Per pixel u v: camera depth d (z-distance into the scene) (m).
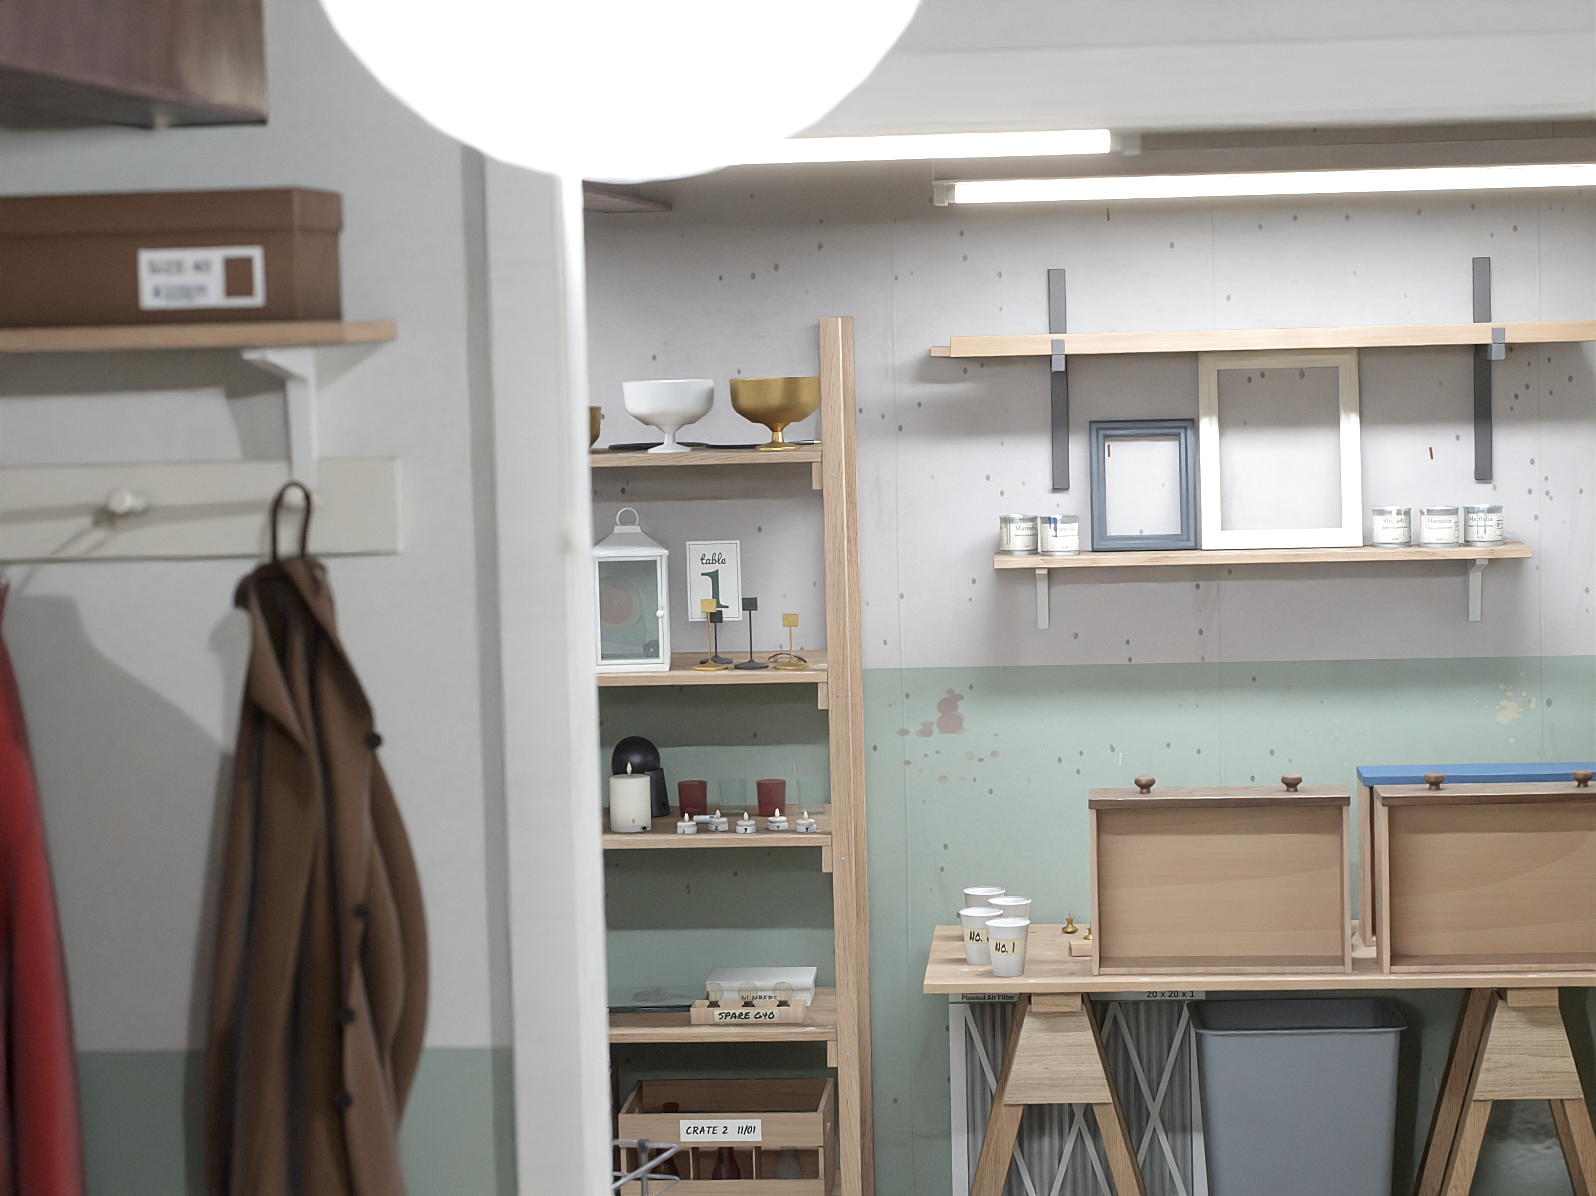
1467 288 6.745
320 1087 3.265
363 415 3.388
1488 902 6.391
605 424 6.893
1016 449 6.836
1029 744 6.883
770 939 6.955
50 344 3.160
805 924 6.947
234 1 3.525
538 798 3.395
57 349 3.161
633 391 6.535
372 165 3.367
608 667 6.541
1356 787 6.842
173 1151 3.465
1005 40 3.311
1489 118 3.325
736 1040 6.535
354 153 3.367
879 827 6.920
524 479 3.369
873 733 6.905
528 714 3.389
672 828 6.630
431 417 3.383
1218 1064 6.438
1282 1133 6.452
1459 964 6.302
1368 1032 6.418
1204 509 6.750
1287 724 6.842
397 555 3.397
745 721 6.922
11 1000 3.363
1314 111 3.284
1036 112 3.303
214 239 3.161
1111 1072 6.797
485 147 3.345
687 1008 6.728
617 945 6.980
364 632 3.406
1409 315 6.757
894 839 6.920
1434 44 3.270
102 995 3.457
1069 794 6.886
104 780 3.438
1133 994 6.889
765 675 6.473
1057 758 6.882
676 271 6.857
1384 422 6.778
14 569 3.427
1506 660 6.799
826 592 6.451
